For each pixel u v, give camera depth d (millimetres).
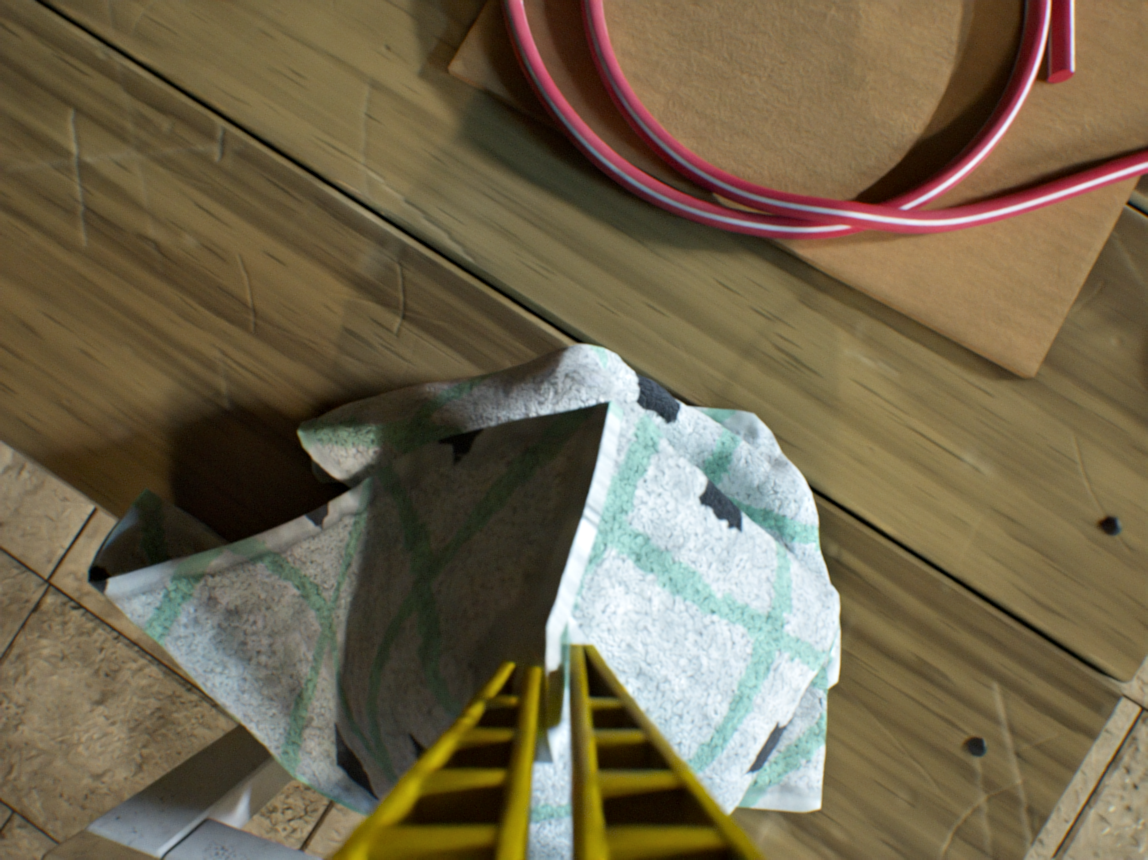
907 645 212
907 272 216
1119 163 208
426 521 141
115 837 210
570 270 224
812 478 217
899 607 213
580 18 225
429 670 105
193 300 228
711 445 200
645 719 71
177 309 228
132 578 196
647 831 50
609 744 66
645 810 57
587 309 223
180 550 217
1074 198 215
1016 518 214
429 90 230
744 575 164
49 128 234
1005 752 209
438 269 226
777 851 210
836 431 217
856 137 219
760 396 219
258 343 226
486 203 226
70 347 229
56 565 1106
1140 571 211
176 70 234
